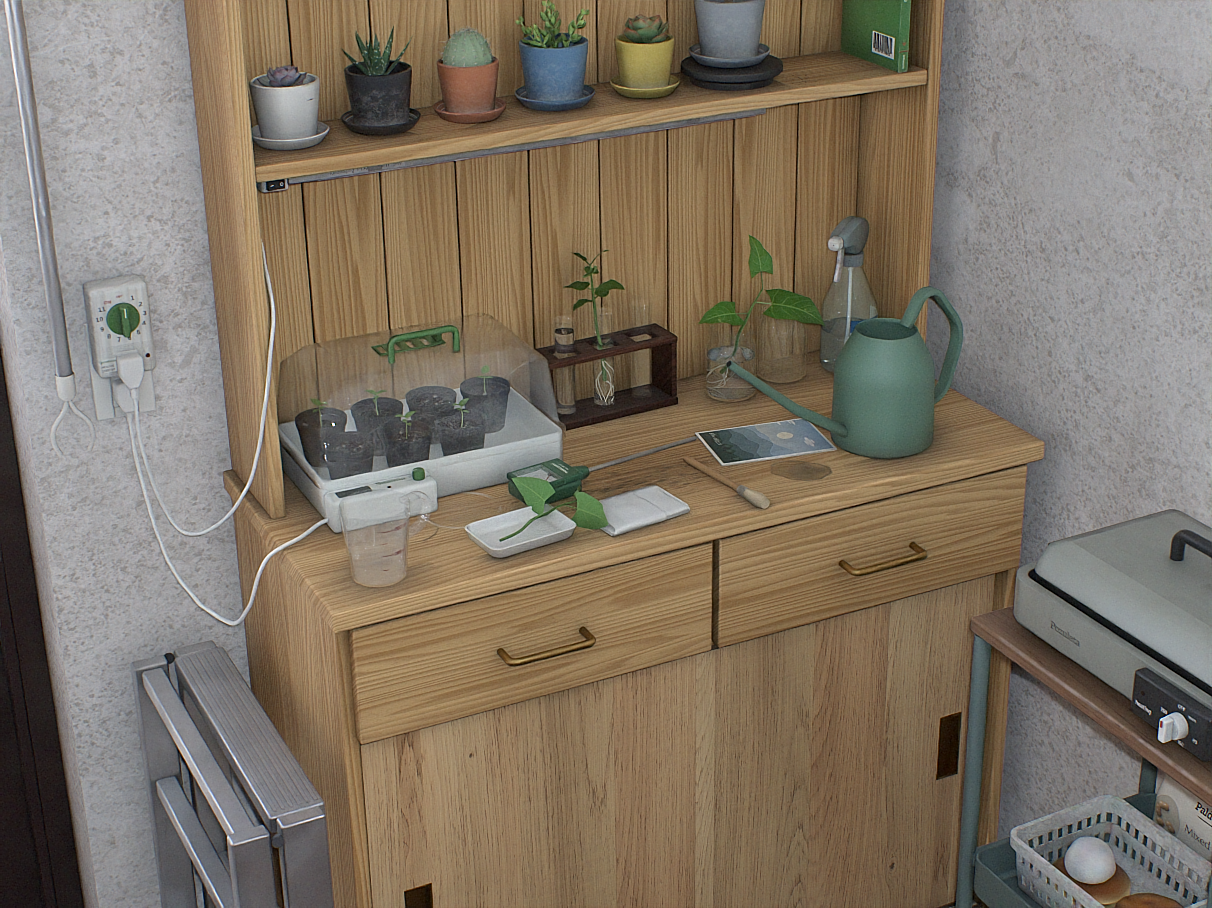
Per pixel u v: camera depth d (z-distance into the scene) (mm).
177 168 2248
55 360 2232
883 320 2428
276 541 2228
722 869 2522
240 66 2062
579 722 2306
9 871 2662
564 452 2431
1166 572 2007
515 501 2308
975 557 2465
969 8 2461
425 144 2192
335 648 2119
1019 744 2682
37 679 2540
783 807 2531
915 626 2519
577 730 2309
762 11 2379
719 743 2442
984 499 2436
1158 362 2275
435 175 2370
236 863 2088
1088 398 2402
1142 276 2270
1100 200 2310
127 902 2575
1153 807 2366
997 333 2542
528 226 2451
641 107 2315
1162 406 2284
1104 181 2297
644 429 2490
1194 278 2194
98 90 2176
